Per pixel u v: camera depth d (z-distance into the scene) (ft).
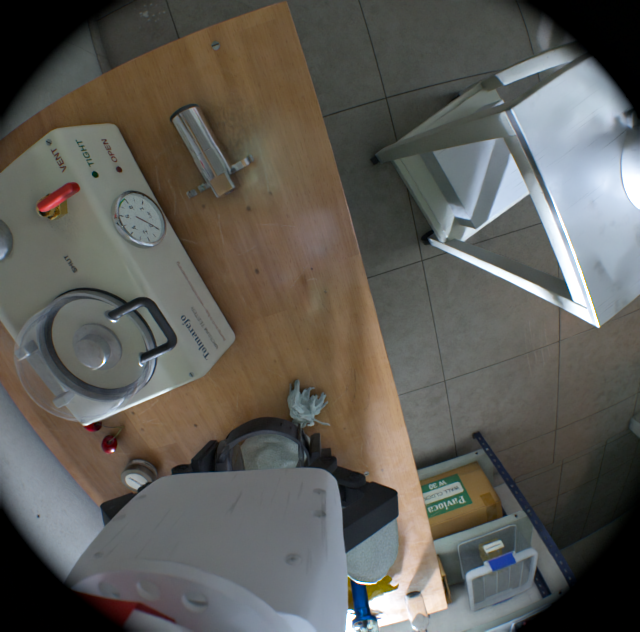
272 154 1.017
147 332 0.931
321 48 3.221
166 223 1.018
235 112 0.963
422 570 1.960
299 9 3.054
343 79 3.354
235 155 1.010
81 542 1.382
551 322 4.673
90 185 0.800
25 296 0.877
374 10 3.097
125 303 0.830
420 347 4.657
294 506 0.407
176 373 1.006
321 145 1.017
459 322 4.553
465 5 3.091
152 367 0.965
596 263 1.480
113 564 0.236
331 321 1.246
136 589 0.225
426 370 4.811
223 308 1.196
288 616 0.239
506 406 5.206
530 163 1.329
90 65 2.717
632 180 1.280
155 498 0.442
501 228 4.089
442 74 3.382
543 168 1.298
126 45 3.030
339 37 3.188
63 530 1.313
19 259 0.836
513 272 2.297
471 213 2.951
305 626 0.239
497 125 1.358
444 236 3.393
